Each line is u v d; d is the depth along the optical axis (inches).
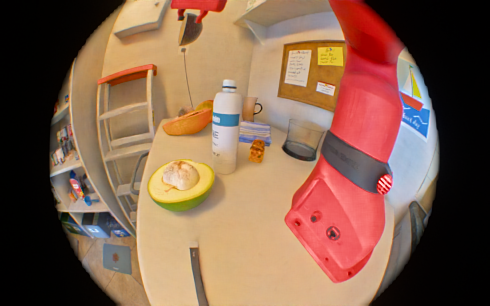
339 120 4.68
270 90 28.36
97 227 13.11
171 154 12.26
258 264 4.41
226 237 5.68
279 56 22.47
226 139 8.72
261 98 32.07
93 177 11.86
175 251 4.29
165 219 5.81
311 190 5.87
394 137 2.40
